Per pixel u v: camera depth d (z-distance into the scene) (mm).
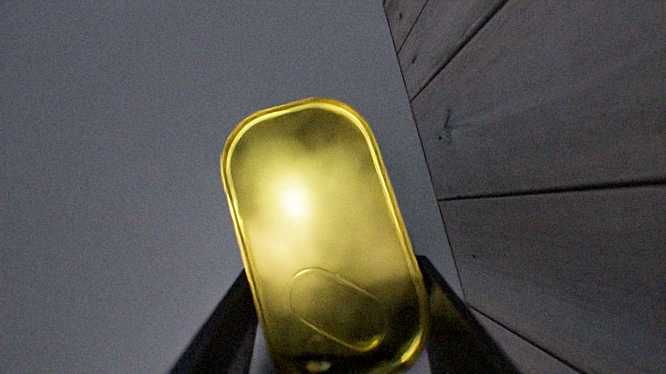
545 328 104
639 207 66
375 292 78
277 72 168
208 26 168
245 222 78
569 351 96
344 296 77
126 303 146
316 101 82
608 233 74
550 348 104
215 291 150
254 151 80
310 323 76
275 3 173
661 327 68
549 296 99
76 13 163
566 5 72
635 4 59
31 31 160
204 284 150
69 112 156
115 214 151
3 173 150
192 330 147
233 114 163
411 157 167
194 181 156
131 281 148
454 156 138
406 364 75
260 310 73
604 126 70
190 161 158
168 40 165
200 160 158
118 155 155
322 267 78
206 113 162
